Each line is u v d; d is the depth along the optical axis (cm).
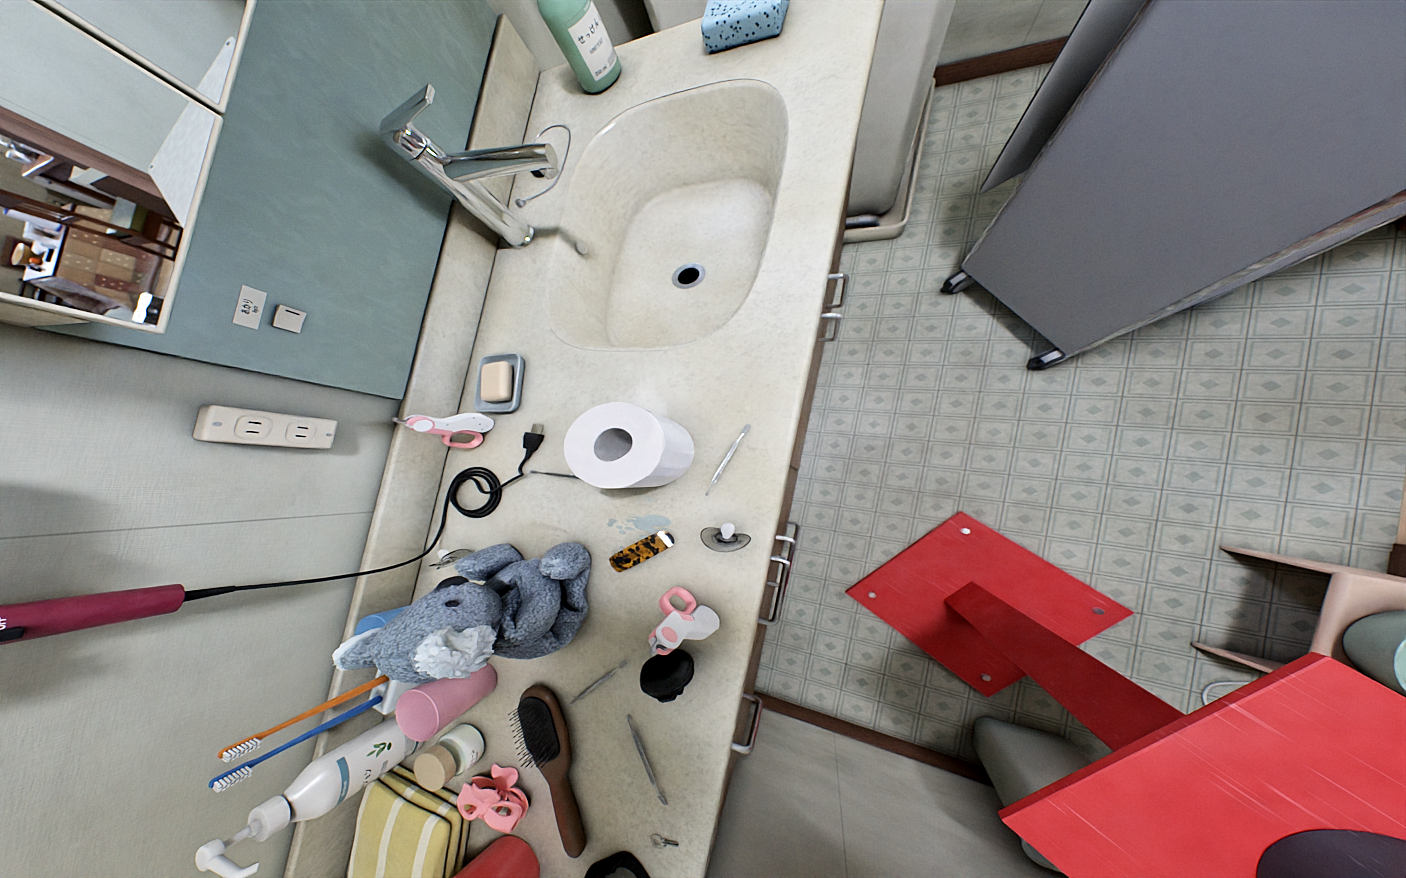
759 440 39.0
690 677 36.0
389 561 49.6
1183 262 55.7
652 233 62.7
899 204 108.5
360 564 47.9
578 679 43.2
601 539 44.2
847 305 112.3
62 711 29.6
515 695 46.0
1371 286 76.6
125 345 28.5
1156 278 60.1
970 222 103.3
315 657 45.2
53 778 29.8
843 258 114.3
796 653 106.4
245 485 36.8
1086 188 59.8
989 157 103.5
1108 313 70.6
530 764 44.1
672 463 36.0
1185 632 80.2
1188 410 83.9
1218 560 79.7
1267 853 27.9
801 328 38.8
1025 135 66.9
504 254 55.4
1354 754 27.2
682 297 59.7
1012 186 100.8
